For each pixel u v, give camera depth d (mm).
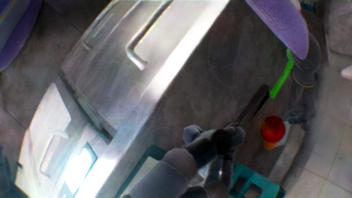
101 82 436
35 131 652
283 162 756
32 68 815
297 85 298
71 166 360
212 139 130
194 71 301
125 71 394
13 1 340
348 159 518
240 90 394
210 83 331
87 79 499
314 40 217
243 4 327
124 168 276
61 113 527
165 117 294
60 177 370
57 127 506
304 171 681
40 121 643
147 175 116
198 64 302
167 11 429
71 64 674
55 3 769
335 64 737
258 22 373
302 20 198
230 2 305
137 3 581
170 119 301
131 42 333
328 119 691
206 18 309
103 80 434
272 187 366
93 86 452
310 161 682
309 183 617
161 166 118
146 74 346
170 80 284
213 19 298
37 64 830
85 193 272
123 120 320
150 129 284
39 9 649
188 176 118
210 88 335
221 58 330
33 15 591
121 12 628
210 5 323
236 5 316
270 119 470
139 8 543
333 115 668
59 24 840
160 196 105
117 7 704
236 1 313
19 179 694
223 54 330
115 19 623
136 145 277
